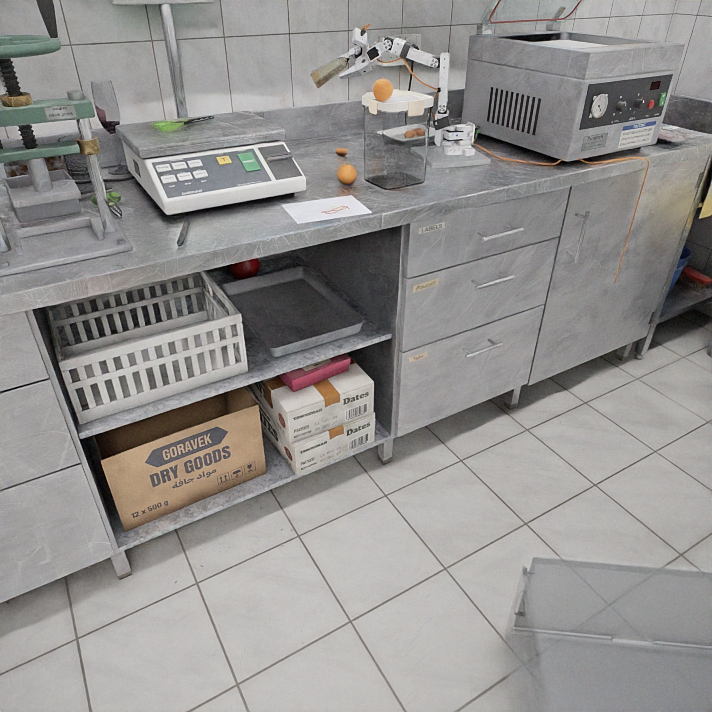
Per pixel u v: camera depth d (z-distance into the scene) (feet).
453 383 5.884
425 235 4.697
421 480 6.011
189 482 4.977
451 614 4.775
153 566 5.140
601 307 6.629
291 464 5.413
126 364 4.142
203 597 4.891
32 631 4.636
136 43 4.914
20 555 4.200
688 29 7.956
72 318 4.741
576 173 5.170
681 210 6.492
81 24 4.654
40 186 3.491
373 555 5.247
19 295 3.254
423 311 5.128
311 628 4.669
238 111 5.630
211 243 3.809
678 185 6.217
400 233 4.652
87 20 4.662
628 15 7.613
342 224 4.144
